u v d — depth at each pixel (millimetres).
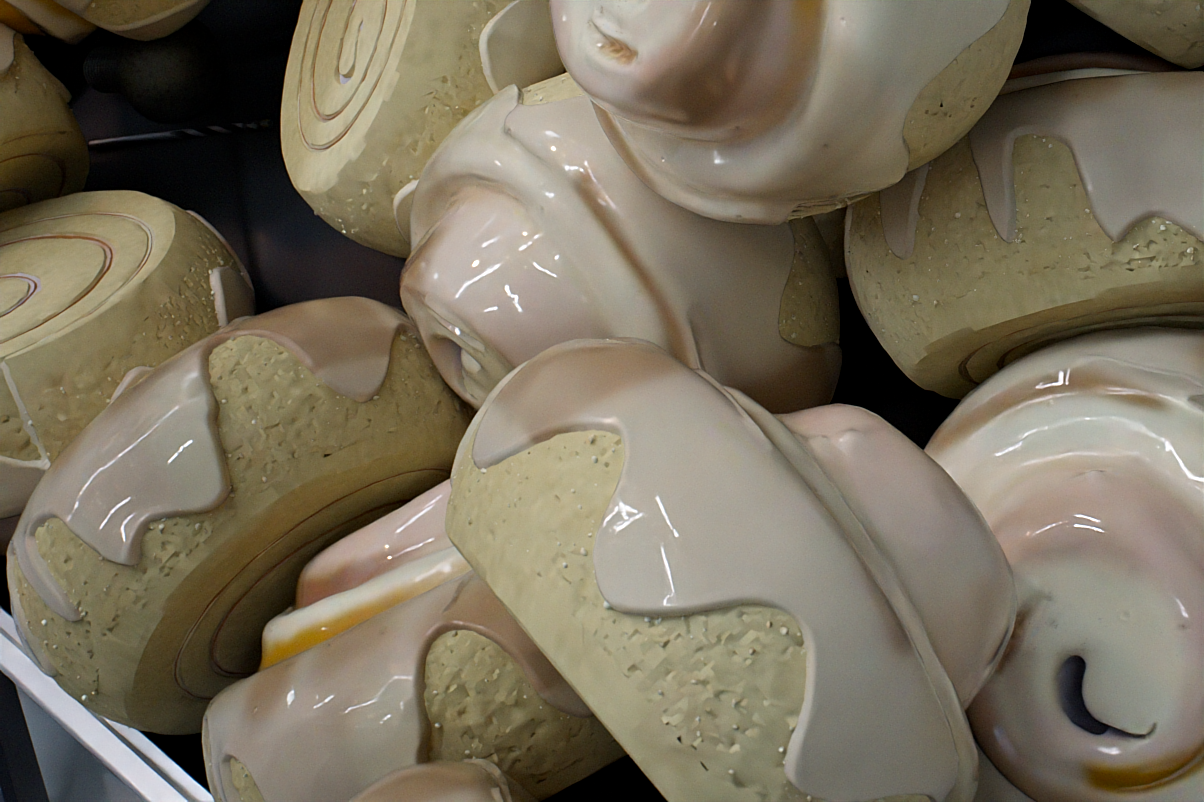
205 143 535
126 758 402
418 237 417
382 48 439
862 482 287
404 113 430
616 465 268
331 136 448
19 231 471
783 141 323
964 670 293
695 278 367
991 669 302
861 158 324
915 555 285
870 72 309
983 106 337
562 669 261
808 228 393
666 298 367
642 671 257
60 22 488
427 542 363
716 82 313
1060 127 344
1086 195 340
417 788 287
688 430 270
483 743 329
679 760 256
